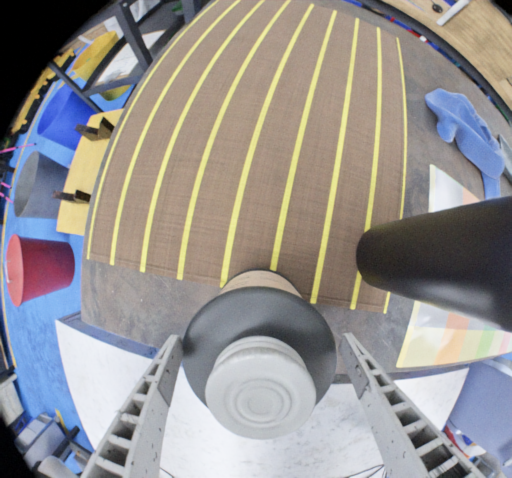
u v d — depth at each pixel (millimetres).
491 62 160
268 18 150
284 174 189
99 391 278
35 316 609
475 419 840
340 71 186
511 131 298
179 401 325
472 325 278
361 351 94
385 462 56
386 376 78
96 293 158
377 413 68
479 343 292
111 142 140
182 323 185
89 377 270
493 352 317
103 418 280
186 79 149
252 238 190
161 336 181
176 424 327
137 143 149
